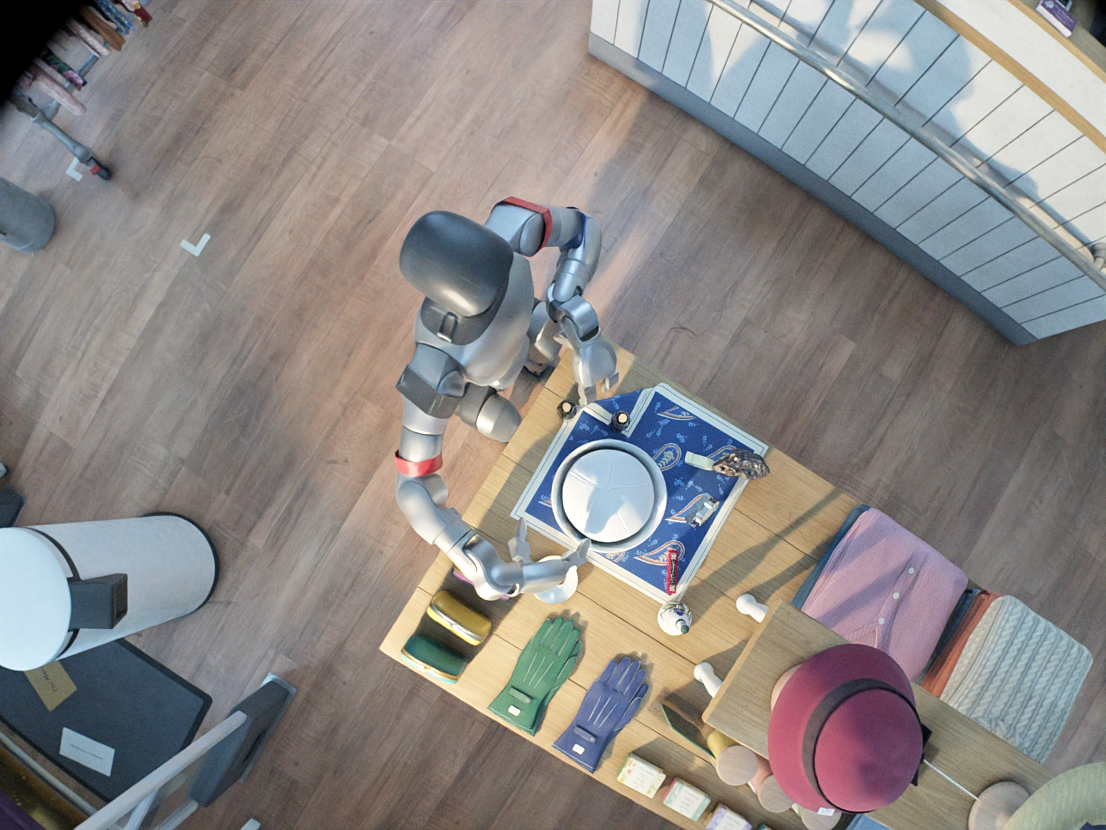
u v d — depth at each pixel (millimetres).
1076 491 2152
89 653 1954
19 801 1773
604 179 2037
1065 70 1105
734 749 1185
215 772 1728
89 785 1960
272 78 1966
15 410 1930
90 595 1315
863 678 860
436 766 2033
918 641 1201
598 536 1171
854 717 804
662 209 2049
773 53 1592
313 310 1989
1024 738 1143
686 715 1286
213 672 1986
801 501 1293
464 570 981
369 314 2000
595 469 1143
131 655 1963
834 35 1421
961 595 1306
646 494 1163
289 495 1994
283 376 1987
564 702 1271
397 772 2026
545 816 2056
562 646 1261
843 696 829
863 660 889
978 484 2127
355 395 2001
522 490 1260
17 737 1943
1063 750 2167
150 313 1956
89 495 1952
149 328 1957
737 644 1290
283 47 1966
